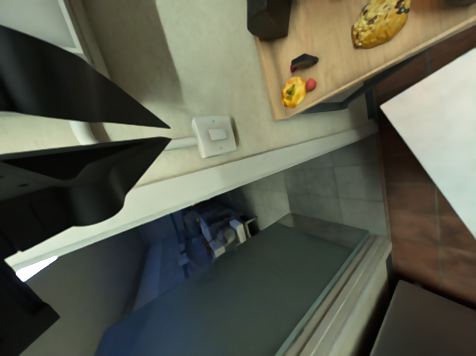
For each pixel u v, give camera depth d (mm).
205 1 328
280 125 453
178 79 295
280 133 453
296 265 978
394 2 204
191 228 3898
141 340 779
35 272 1112
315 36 311
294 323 656
